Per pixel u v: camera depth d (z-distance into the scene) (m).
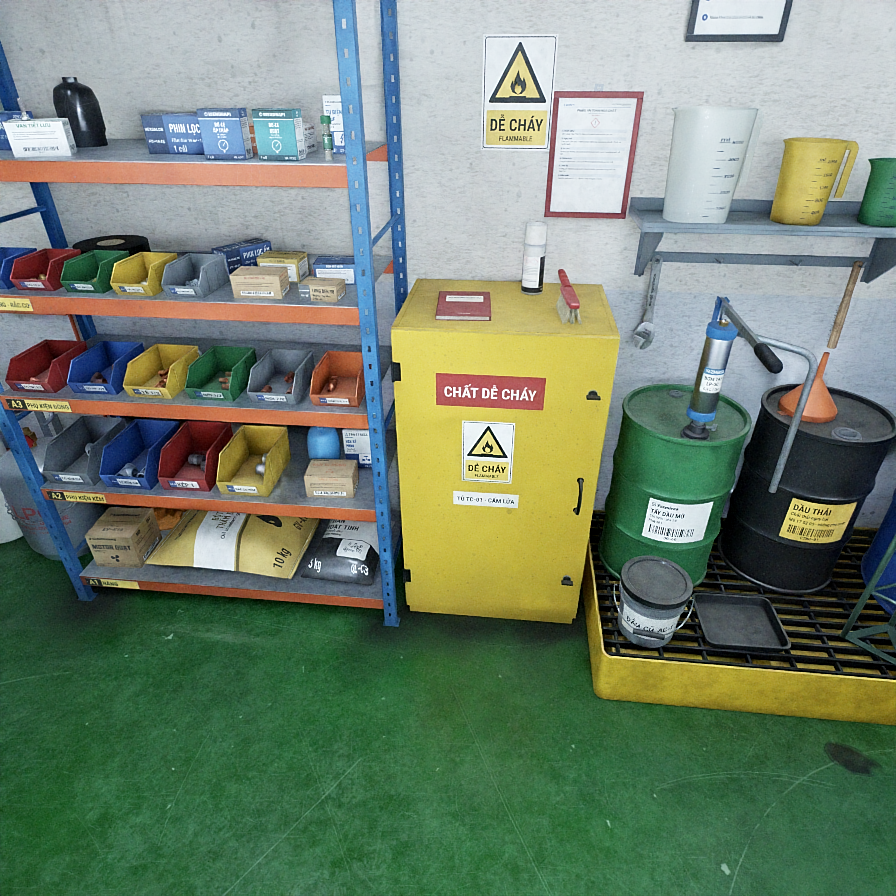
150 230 2.001
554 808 1.624
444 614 2.201
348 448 2.034
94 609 2.220
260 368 1.798
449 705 1.887
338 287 1.558
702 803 1.636
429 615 2.197
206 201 1.932
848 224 1.636
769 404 1.916
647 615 1.756
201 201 1.934
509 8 1.586
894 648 1.827
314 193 1.885
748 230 1.581
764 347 1.293
